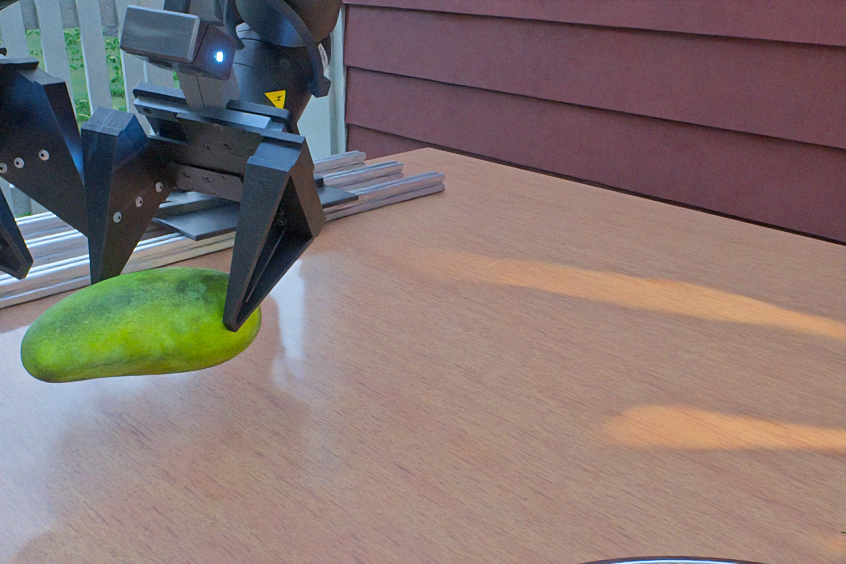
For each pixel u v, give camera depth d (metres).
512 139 1.195
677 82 0.986
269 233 0.478
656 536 0.396
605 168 1.090
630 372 0.550
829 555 0.385
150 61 0.423
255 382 0.530
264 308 0.639
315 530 0.397
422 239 0.796
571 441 0.472
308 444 0.465
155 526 0.398
